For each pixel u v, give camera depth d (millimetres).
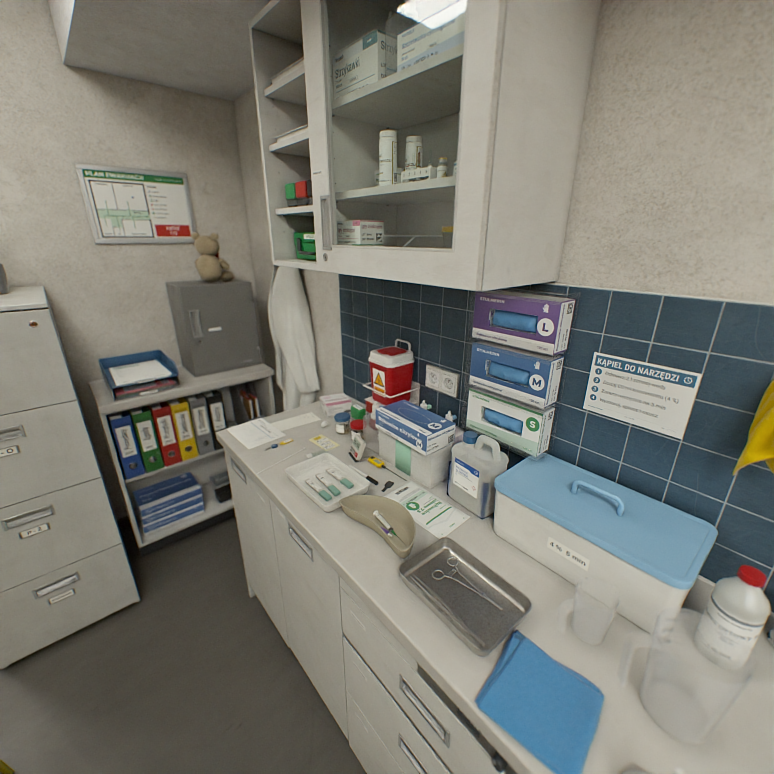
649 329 824
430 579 852
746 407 733
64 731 1320
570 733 580
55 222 1704
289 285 1836
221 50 1466
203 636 1635
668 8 692
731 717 611
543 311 911
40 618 1528
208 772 1221
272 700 1411
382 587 834
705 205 716
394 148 950
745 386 727
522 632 741
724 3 640
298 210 1250
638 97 754
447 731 733
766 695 640
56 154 1648
